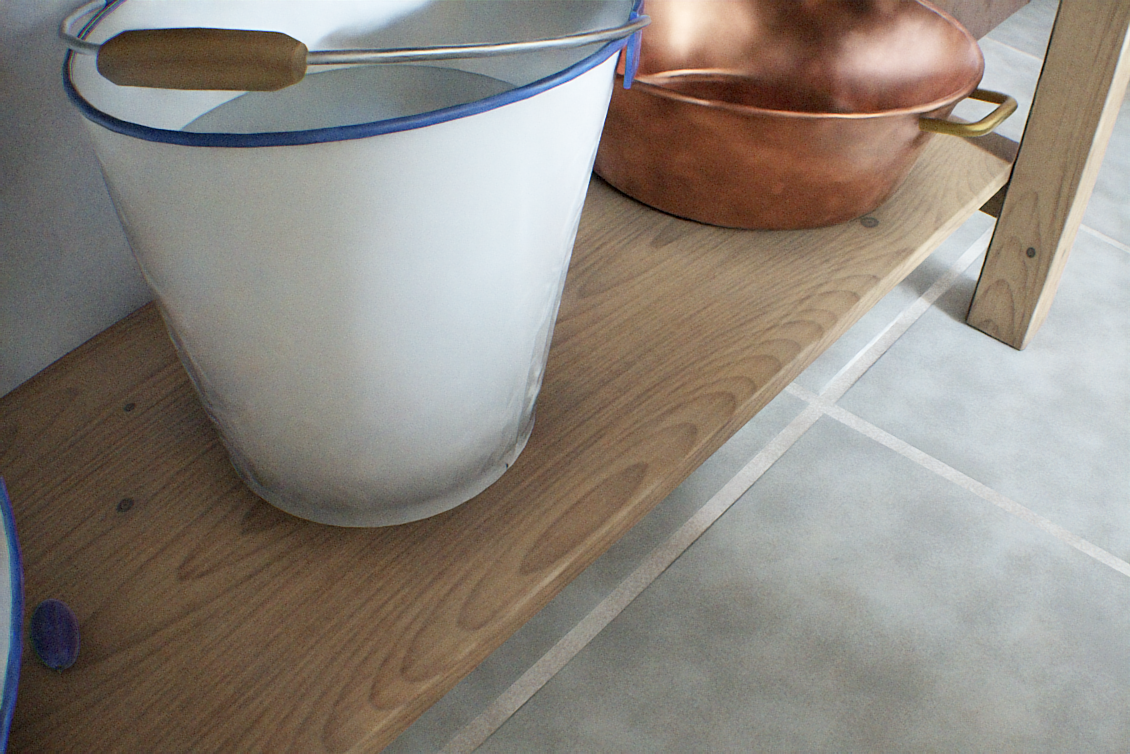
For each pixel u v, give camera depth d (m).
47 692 0.403
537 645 0.709
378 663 0.466
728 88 0.980
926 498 0.869
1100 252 1.222
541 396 0.625
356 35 0.571
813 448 0.899
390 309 0.415
